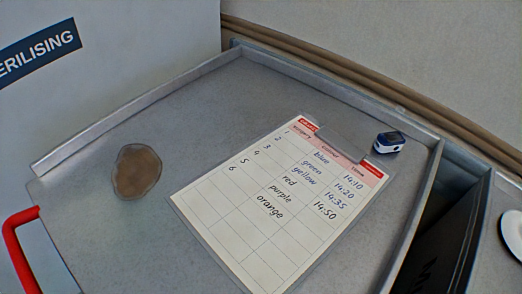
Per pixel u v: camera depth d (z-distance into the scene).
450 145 0.518
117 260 0.313
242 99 0.562
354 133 0.507
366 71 0.581
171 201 0.380
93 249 0.318
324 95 0.590
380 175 0.432
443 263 0.395
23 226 0.525
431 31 0.438
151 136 0.474
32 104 0.437
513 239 0.328
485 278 0.302
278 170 0.430
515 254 0.316
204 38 0.731
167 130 0.487
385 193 0.411
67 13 0.407
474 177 0.507
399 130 0.519
